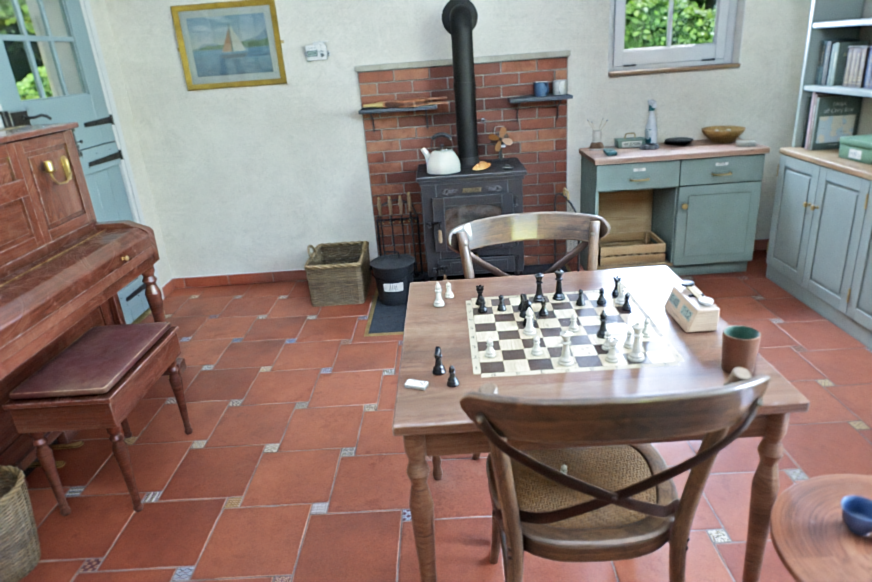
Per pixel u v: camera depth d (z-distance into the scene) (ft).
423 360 4.836
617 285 5.739
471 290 6.162
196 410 9.111
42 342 6.585
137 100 12.725
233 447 8.158
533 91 12.595
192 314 12.685
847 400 8.178
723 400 3.288
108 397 6.442
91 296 7.506
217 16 12.120
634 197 13.376
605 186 11.906
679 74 12.537
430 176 11.491
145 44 12.329
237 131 12.955
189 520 6.898
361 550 6.300
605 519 4.381
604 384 4.311
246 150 13.101
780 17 12.145
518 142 12.992
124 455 6.796
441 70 12.441
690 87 12.630
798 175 10.942
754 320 10.600
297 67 12.488
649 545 4.248
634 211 13.491
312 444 8.096
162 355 7.694
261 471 7.637
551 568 5.913
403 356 4.924
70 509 7.148
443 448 4.198
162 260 13.740
